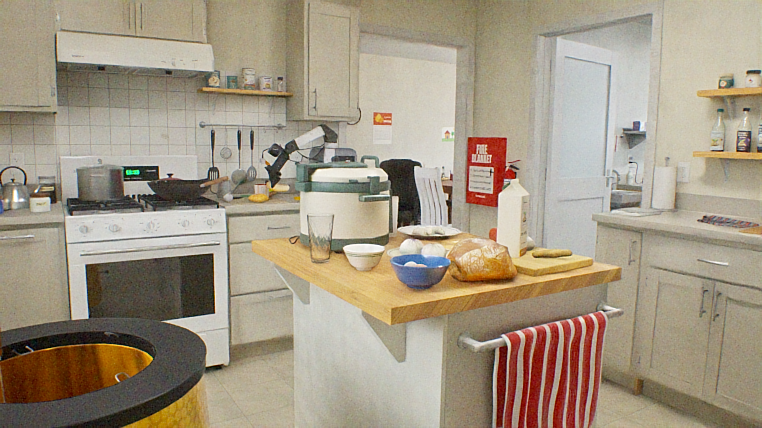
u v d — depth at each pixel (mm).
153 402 978
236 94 3479
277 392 2756
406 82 7714
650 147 3202
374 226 1723
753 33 2688
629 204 4781
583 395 1445
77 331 1302
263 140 3618
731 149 2821
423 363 1326
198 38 3021
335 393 1753
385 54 7353
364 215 1695
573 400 1421
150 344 1243
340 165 1731
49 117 2950
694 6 2937
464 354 1298
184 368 1108
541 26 3852
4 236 2395
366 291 1282
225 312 2925
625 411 2587
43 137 2946
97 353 1311
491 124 4367
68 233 2495
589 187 4385
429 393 1311
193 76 3202
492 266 1362
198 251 2813
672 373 2543
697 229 2380
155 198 3099
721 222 2495
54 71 2686
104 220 2578
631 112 5201
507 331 1367
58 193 3006
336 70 3498
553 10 3772
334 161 1801
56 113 2872
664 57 3108
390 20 4029
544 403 1371
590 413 1467
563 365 1370
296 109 3525
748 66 2720
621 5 3321
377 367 1516
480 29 4410
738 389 2283
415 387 1361
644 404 2658
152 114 3235
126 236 2628
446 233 2096
